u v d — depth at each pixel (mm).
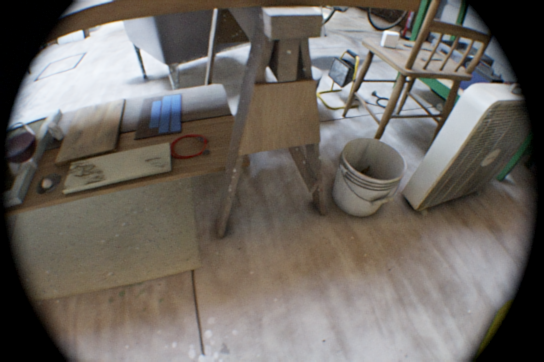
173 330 651
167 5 332
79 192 661
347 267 795
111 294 707
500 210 962
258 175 1072
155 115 923
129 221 892
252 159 1142
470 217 936
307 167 795
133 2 313
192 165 745
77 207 926
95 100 1520
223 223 787
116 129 840
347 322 678
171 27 1064
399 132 1325
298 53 448
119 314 668
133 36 1345
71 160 737
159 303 700
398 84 914
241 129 541
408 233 885
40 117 890
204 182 1036
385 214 943
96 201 950
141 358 594
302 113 523
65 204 933
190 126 884
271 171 1091
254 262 801
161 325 658
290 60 422
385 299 722
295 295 731
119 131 856
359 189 817
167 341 630
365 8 3681
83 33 2569
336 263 804
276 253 824
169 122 893
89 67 1939
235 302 713
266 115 502
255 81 451
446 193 892
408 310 697
